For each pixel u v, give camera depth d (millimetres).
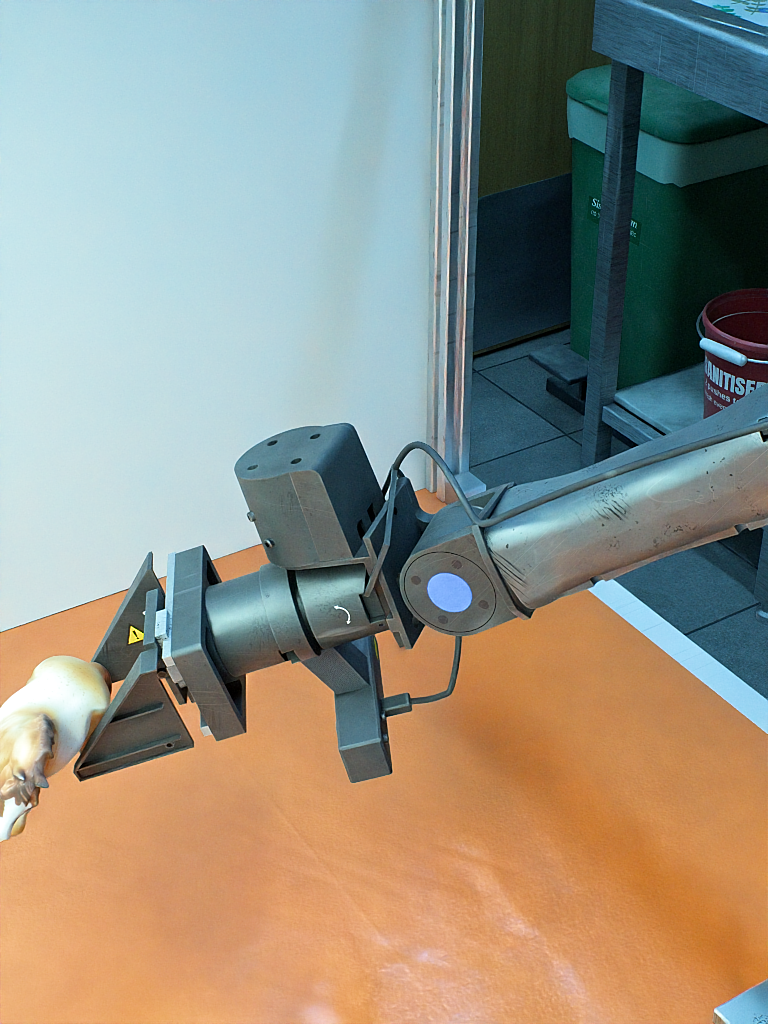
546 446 3080
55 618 1365
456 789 1191
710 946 1067
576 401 3179
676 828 1158
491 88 3061
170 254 1265
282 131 1267
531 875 1120
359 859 1132
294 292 1346
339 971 1049
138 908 1094
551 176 3251
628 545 840
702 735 1241
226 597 945
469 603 902
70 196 1196
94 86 1166
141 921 1085
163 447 1349
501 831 1155
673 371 2931
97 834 1153
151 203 1235
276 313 1346
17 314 1219
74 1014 1021
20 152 1159
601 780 1199
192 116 1219
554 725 1251
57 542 1336
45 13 1121
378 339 1418
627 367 3070
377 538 900
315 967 1052
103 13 1144
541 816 1168
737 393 2626
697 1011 1022
